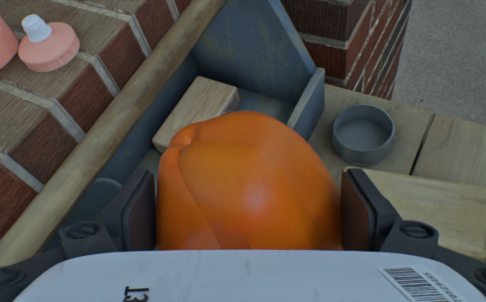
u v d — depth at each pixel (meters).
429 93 1.411
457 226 0.348
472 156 0.445
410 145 0.465
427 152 0.456
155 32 0.535
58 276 0.090
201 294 0.079
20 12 0.534
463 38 1.513
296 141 0.158
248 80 0.517
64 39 0.460
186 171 0.147
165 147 0.482
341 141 0.448
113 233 0.129
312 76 0.453
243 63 0.494
